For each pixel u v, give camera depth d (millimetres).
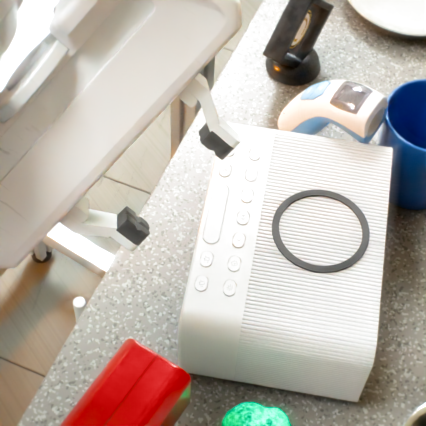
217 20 463
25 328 1753
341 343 654
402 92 799
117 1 454
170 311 765
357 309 668
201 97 489
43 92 474
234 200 717
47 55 456
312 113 779
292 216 711
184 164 850
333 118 759
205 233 698
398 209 832
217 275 679
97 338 748
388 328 764
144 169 1973
